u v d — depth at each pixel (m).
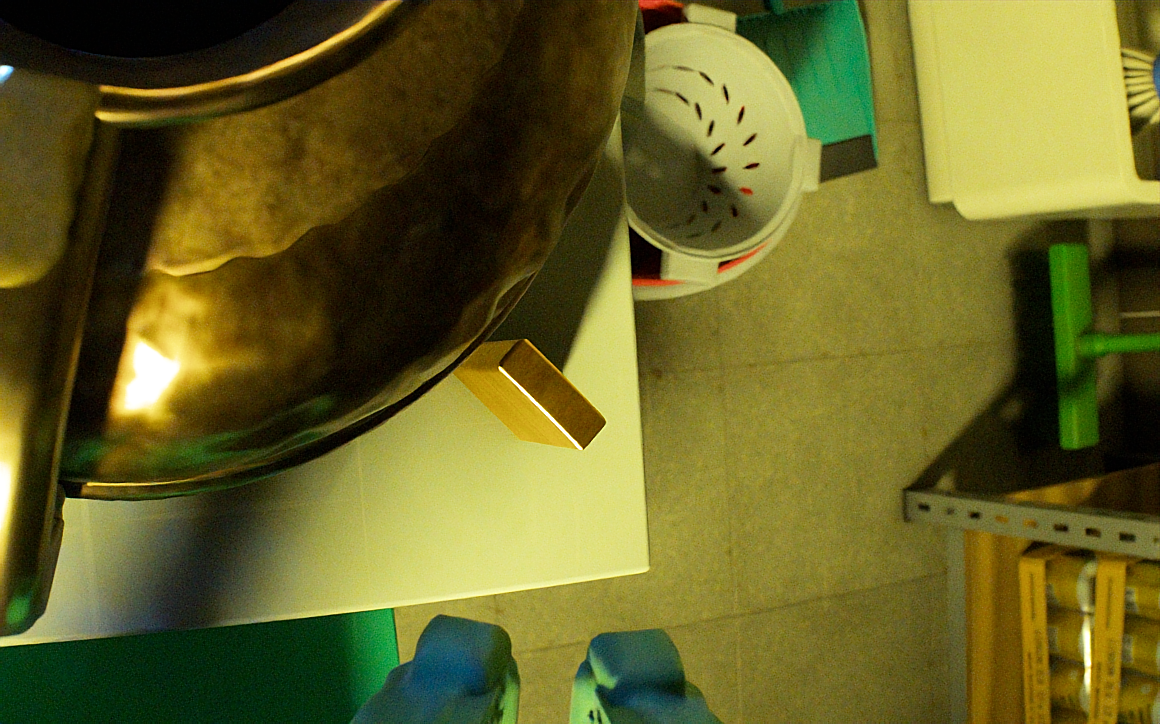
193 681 0.489
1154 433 1.584
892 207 1.503
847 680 1.456
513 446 0.412
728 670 1.397
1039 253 1.548
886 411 1.488
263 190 0.197
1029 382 1.575
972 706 1.371
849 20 1.461
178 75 0.163
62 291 0.148
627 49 0.248
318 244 0.203
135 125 0.153
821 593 1.446
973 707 1.369
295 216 0.200
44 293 0.147
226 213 0.195
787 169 1.129
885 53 1.511
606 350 0.425
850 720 1.456
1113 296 1.640
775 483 1.427
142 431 0.206
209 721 0.490
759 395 1.424
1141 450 1.610
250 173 0.195
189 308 0.197
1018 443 1.564
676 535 1.380
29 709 0.464
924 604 1.501
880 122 1.502
